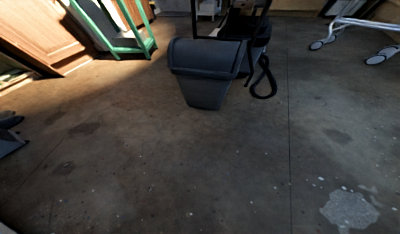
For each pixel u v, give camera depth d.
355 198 0.494
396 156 0.585
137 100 0.920
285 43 1.390
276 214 0.475
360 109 0.767
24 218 0.507
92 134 0.750
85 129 0.776
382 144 0.624
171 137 0.709
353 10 1.683
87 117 0.839
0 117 0.831
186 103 0.875
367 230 0.436
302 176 0.552
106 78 1.126
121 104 0.902
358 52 1.191
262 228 0.453
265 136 0.684
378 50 1.127
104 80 1.108
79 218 0.498
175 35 1.715
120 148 0.682
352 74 0.985
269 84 0.959
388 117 0.721
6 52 1.010
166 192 0.540
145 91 0.982
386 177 0.534
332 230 0.441
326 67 1.063
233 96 0.896
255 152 0.631
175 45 0.462
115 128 0.769
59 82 1.124
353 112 0.755
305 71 1.042
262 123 0.738
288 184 0.536
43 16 0.924
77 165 0.634
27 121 0.843
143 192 0.544
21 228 0.487
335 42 1.345
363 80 0.934
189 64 0.478
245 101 0.858
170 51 0.464
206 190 0.537
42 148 0.707
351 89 0.880
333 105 0.797
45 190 0.569
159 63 1.250
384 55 0.964
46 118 0.852
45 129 0.792
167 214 0.492
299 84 0.942
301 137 0.669
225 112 0.806
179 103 0.878
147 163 0.623
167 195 0.532
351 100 0.816
